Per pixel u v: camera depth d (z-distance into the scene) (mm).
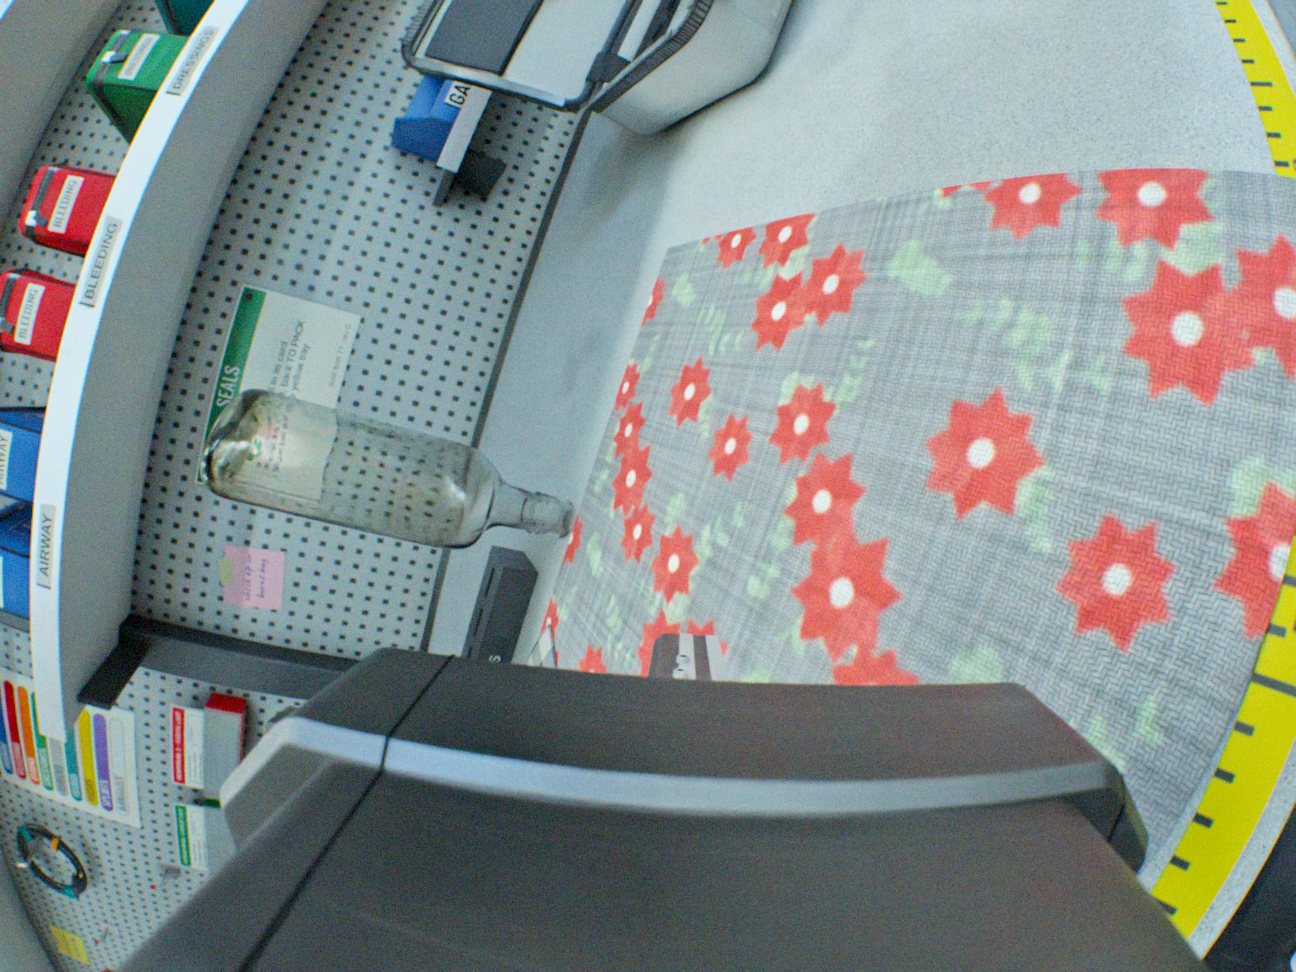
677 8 360
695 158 330
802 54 246
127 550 494
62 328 305
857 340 180
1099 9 98
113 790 519
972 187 145
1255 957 205
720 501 227
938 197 157
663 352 299
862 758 51
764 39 255
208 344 529
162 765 558
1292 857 239
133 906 530
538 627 368
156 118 295
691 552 236
